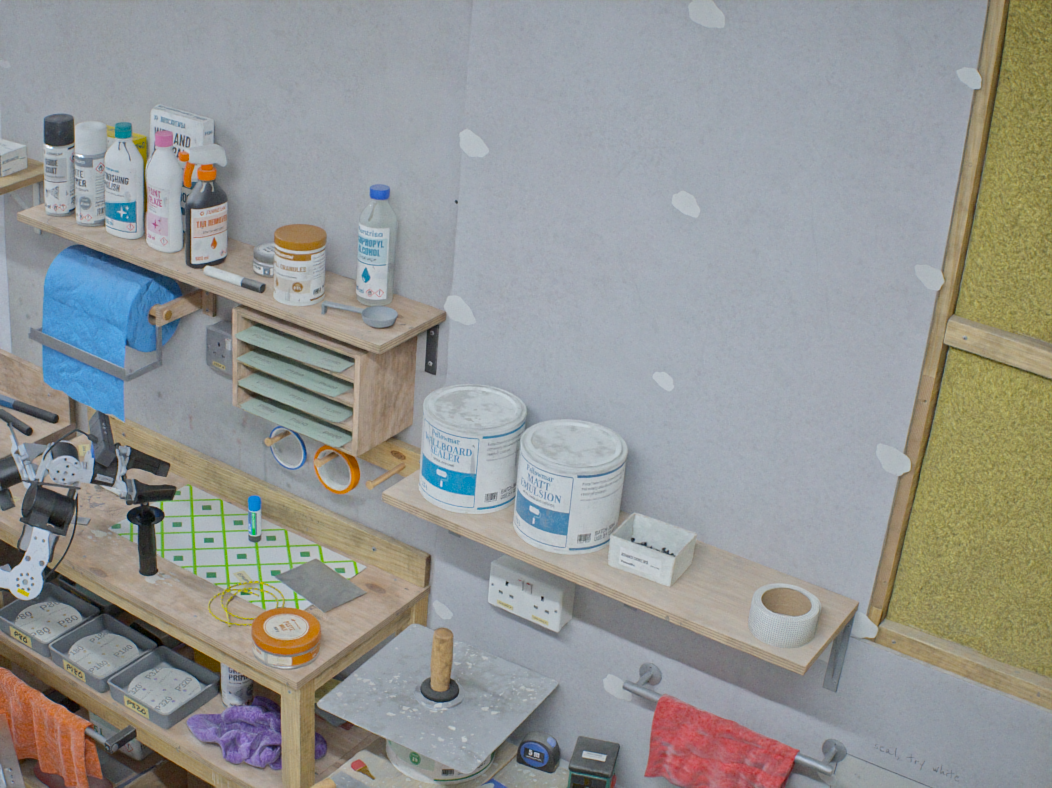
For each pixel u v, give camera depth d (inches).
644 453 96.32
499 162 94.80
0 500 115.24
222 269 108.83
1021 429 82.90
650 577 91.54
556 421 96.06
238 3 106.21
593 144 90.63
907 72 78.29
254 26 106.11
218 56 108.97
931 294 81.96
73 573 115.02
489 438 94.64
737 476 93.06
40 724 120.30
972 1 74.87
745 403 90.99
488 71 92.90
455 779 104.37
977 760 90.16
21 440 129.19
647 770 101.39
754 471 92.26
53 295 117.00
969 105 77.00
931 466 87.03
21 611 127.31
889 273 82.95
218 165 112.64
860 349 85.54
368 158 104.50
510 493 97.73
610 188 91.05
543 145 92.59
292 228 104.18
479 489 96.15
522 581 102.95
